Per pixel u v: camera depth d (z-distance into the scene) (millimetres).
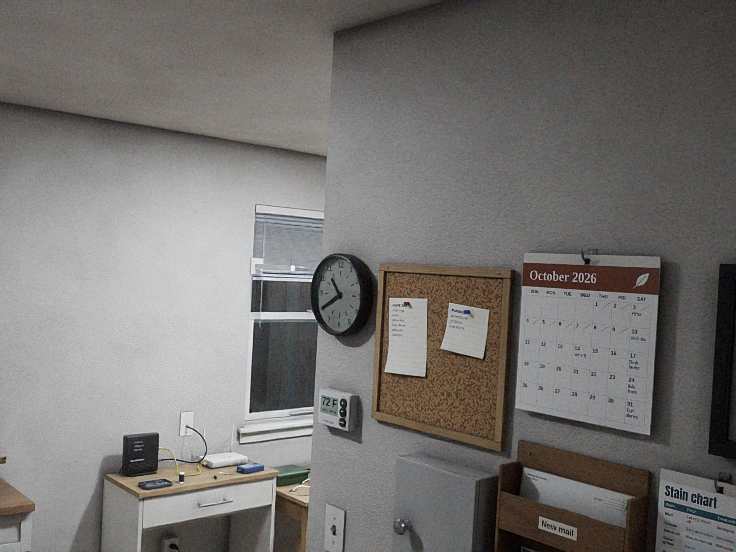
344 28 1963
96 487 3528
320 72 2430
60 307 3387
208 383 3895
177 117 3349
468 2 1671
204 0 1802
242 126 3493
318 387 2001
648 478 1325
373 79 1887
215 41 2141
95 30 2089
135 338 3626
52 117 3328
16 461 3287
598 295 1397
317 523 1986
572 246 1461
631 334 1347
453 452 1659
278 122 3345
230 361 3975
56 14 1961
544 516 1412
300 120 3271
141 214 3620
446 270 1673
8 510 2860
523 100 1555
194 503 3446
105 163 3494
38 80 2745
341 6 1796
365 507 1856
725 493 1218
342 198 1957
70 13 1948
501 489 1488
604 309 1387
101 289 3507
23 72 2630
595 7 1440
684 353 1294
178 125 3553
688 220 1297
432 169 1733
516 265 1555
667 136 1329
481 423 1596
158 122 3499
